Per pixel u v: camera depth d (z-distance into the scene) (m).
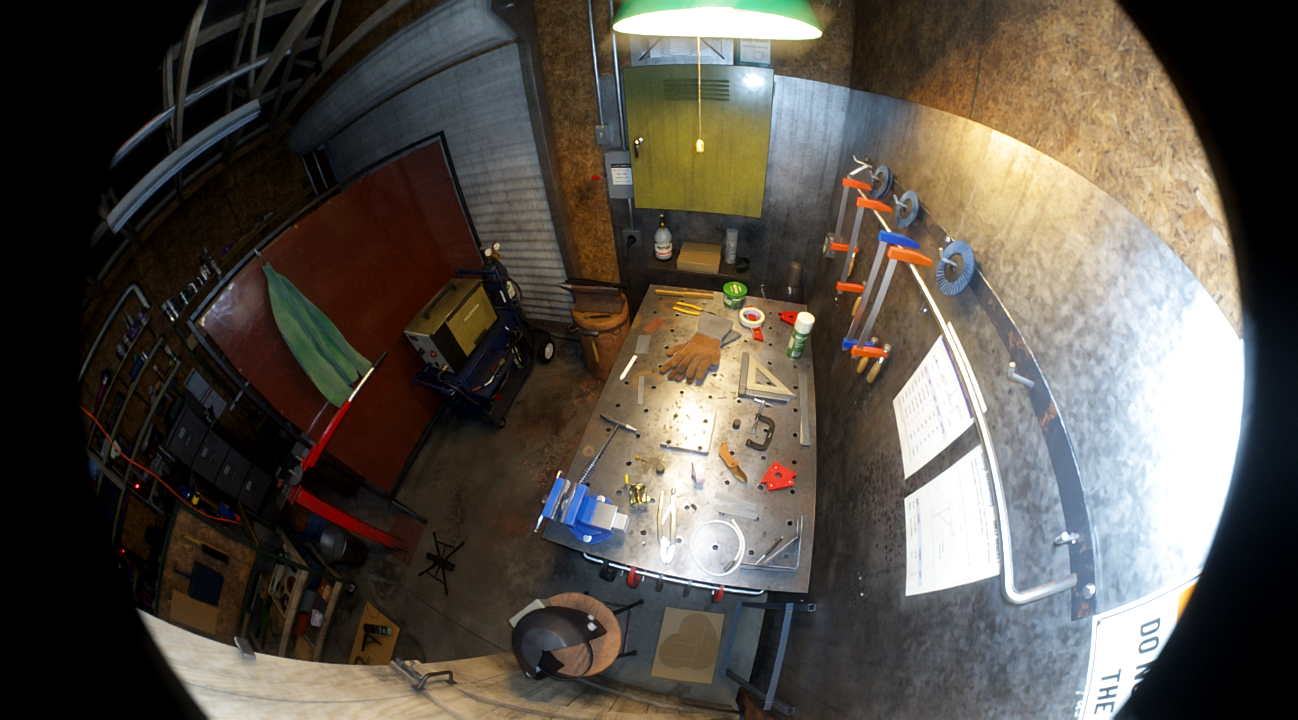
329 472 1.457
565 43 1.102
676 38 1.045
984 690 0.113
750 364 1.224
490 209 1.950
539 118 1.384
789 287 1.756
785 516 0.839
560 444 2.016
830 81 1.010
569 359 2.511
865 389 0.898
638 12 0.277
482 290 1.740
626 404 1.138
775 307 1.453
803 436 1.002
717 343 1.232
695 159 1.263
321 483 1.679
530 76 1.196
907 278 0.689
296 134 1.110
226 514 0.567
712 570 0.754
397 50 0.790
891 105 0.663
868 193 0.950
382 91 1.032
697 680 1.055
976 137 0.334
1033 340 0.264
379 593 1.203
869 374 0.828
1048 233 0.217
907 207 0.613
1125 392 0.094
